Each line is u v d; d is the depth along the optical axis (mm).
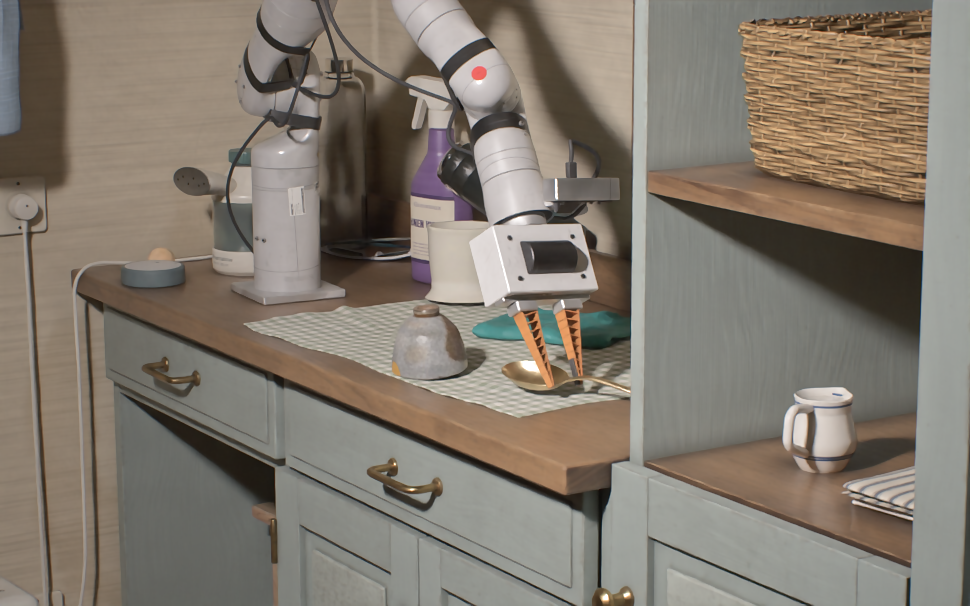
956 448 1899
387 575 2740
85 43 3331
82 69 3335
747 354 2376
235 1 3447
